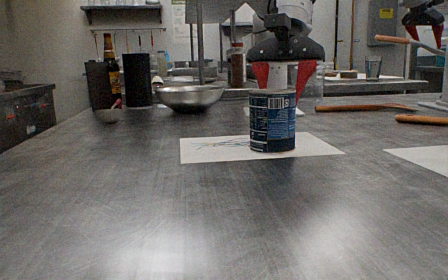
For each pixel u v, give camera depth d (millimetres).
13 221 432
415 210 431
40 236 393
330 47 5345
